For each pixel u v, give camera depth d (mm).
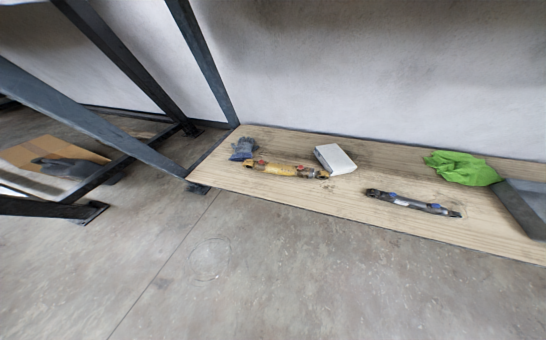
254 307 487
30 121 1438
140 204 767
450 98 584
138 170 936
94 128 352
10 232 687
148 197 795
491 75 490
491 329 439
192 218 705
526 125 603
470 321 451
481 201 545
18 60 1095
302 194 590
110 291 527
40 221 720
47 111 289
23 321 482
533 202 532
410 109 667
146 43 704
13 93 250
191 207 746
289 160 725
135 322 472
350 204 554
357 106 722
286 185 622
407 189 590
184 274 555
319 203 560
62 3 493
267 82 728
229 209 731
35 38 854
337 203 558
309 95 735
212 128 1247
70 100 306
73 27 726
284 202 568
